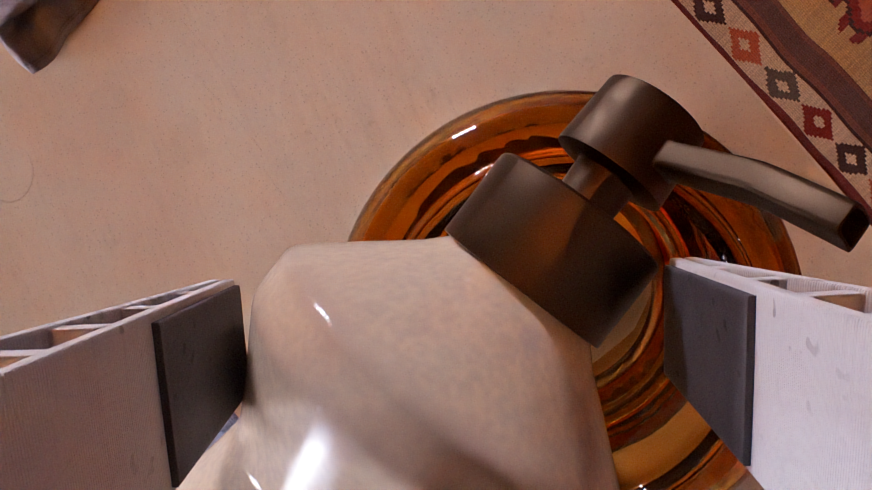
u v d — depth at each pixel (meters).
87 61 0.512
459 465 0.074
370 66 0.482
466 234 0.097
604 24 0.457
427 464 0.074
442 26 0.472
